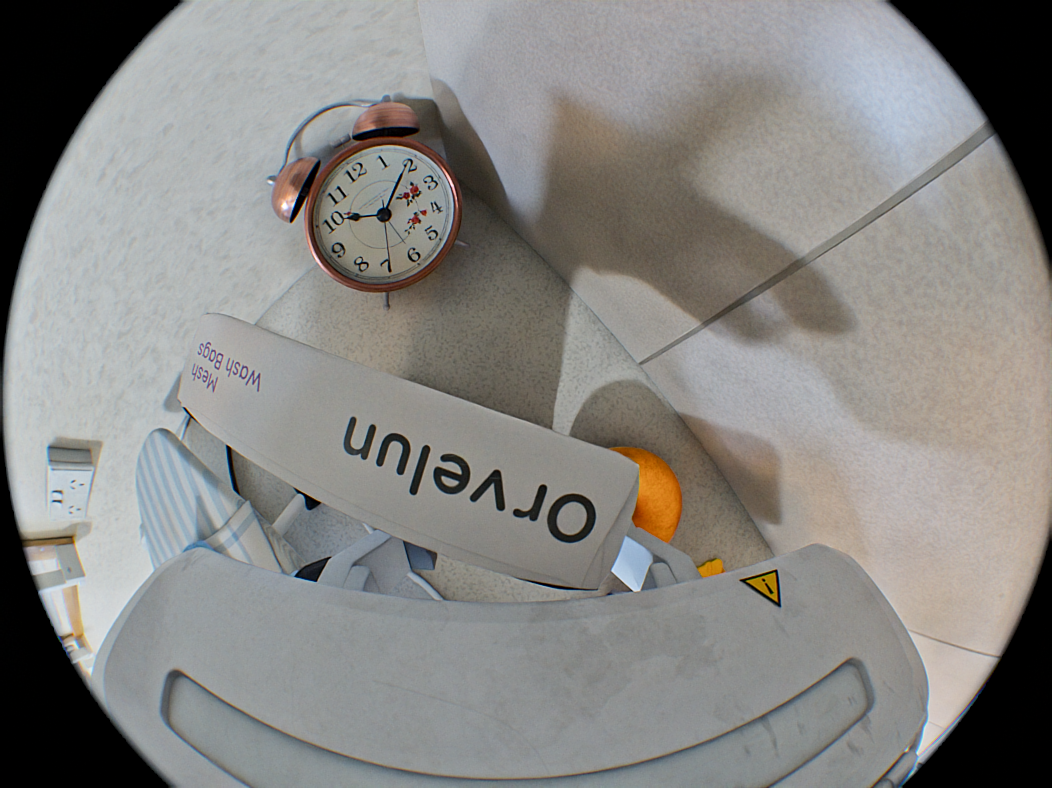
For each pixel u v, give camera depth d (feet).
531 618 0.179
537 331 0.870
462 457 0.212
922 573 0.233
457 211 0.695
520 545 0.207
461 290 0.871
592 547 0.209
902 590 0.293
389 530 0.202
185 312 0.531
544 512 0.210
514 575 0.205
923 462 0.219
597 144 0.412
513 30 0.288
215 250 0.502
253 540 0.489
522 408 0.842
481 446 0.213
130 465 0.544
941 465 0.185
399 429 0.211
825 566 0.184
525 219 0.795
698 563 0.819
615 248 0.594
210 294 0.580
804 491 0.532
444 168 0.617
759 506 0.751
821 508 0.499
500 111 0.500
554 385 0.855
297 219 0.663
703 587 0.196
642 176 0.401
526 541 0.207
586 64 0.286
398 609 0.175
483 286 0.877
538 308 0.879
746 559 0.829
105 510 0.422
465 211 0.906
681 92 0.238
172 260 0.394
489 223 0.905
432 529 0.204
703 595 0.187
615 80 0.284
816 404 0.394
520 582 0.784
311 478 0.201
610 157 0.416
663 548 0.272
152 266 0.344
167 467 0.484
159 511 0.461
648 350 0.771
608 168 0.440
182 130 0.188
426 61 0.481
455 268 0.879
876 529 0.352
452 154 0.805
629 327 0.773
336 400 0.210
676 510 0.706
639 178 0.408
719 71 0.180
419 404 0.214
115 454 0.448
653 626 0.169
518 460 0.214
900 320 0.194
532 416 0.841
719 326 0.502
